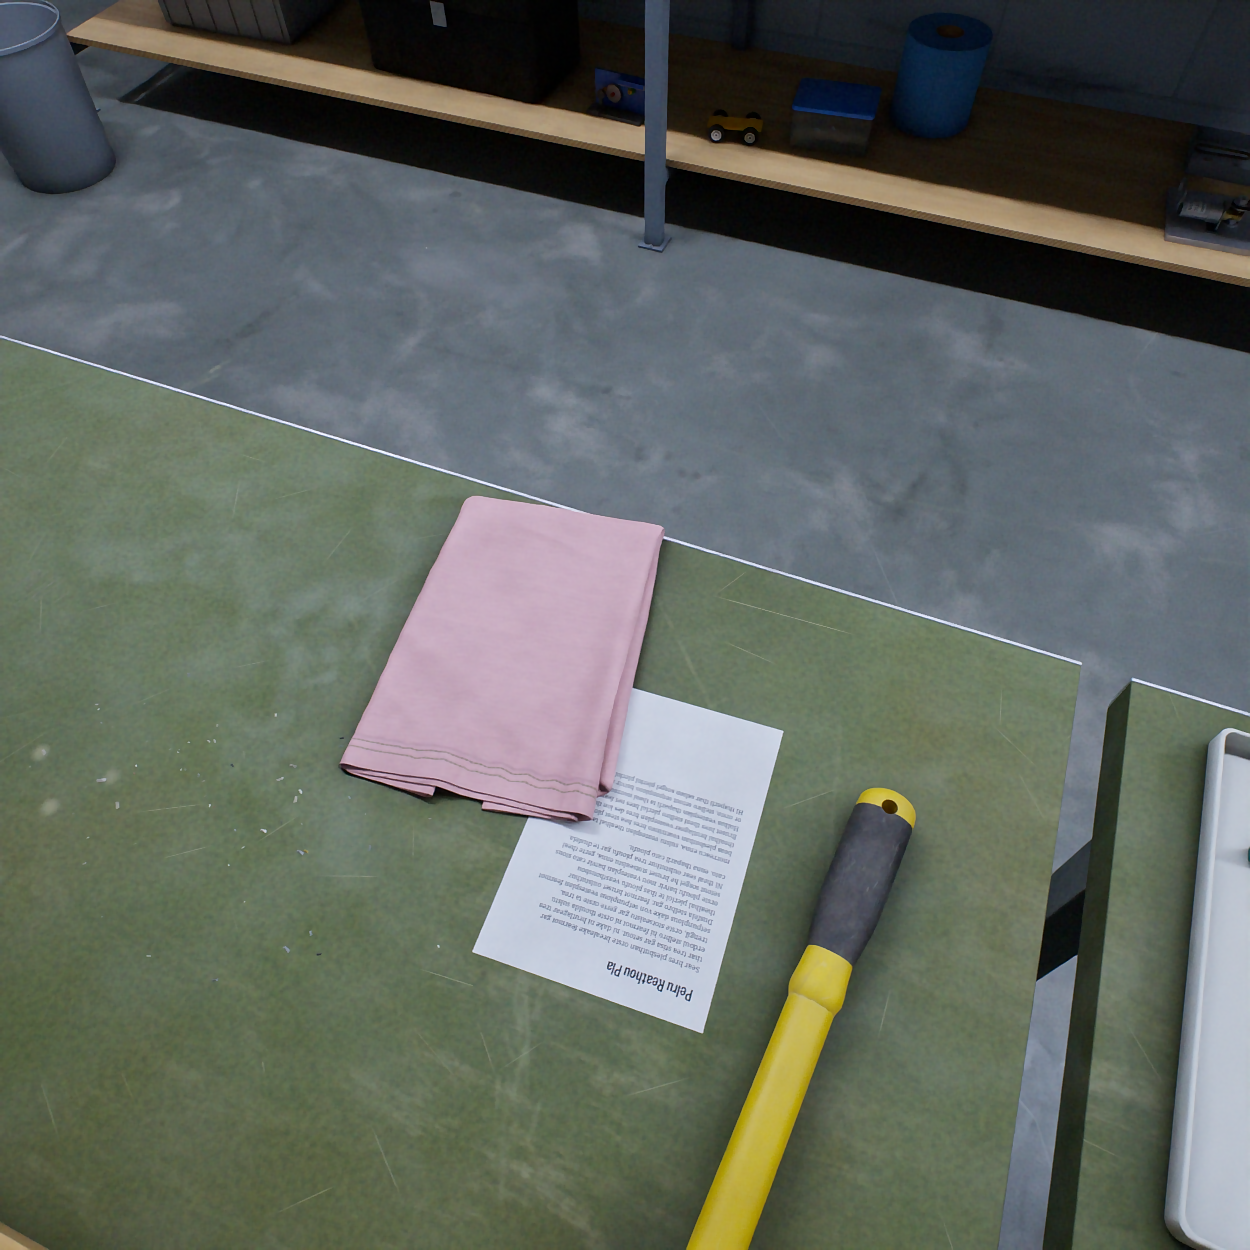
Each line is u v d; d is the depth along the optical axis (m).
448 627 0.580
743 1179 0.392
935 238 2.288
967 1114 0.434
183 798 0.528
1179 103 2.225
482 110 2.274
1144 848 0.507
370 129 2.609
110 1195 0.418
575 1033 0.455
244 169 2.494
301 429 0.700
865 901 0.464
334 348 2.067
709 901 0.492
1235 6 2.043
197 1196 0.417
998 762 0.537
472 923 0.486
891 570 1.696
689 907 0.490
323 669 0.577
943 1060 0.447
